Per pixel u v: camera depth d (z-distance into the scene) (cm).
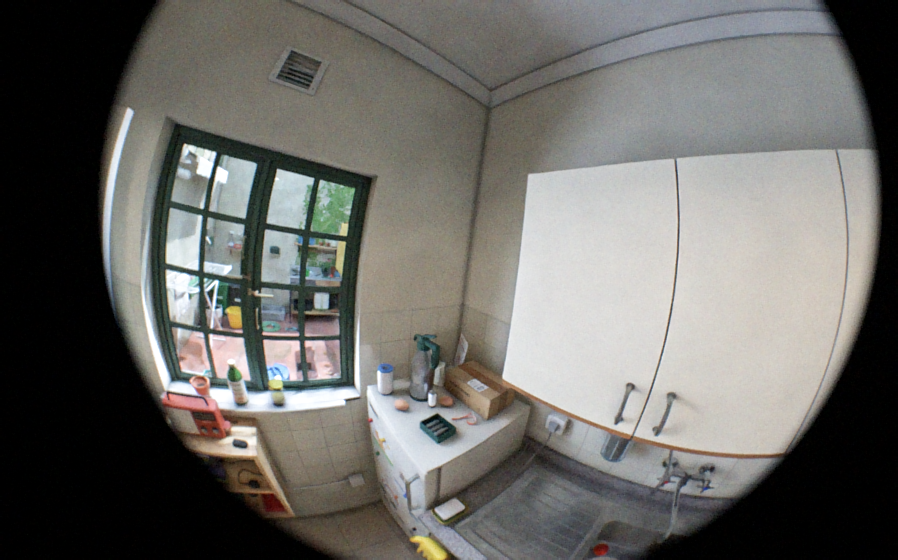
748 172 26.2
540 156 100.1
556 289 51.9
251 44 42.5
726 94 46.5
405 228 94.1
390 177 89.4
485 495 39.3
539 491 40.9
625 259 42.1
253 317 51.1
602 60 81.9
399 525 38.7
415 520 31.0
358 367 72.6
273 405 41.5
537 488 42.4
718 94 48.7
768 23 26.8
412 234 96.5
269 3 42.3
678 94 59.6
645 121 68.3
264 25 44.0
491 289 104.6
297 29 54.5
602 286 44.3
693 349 27.4
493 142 125.2
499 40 86.9
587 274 47.4
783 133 31.7
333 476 45.0
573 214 53.1
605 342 40.3
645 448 38.6
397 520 38.6
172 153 29.4
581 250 49.7
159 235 25.3
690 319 29.7
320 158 68.3
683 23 51.6
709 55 49.9
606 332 40.8
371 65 80.4
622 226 44.0
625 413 31.4
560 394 43.0
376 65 82.0
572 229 52.5
